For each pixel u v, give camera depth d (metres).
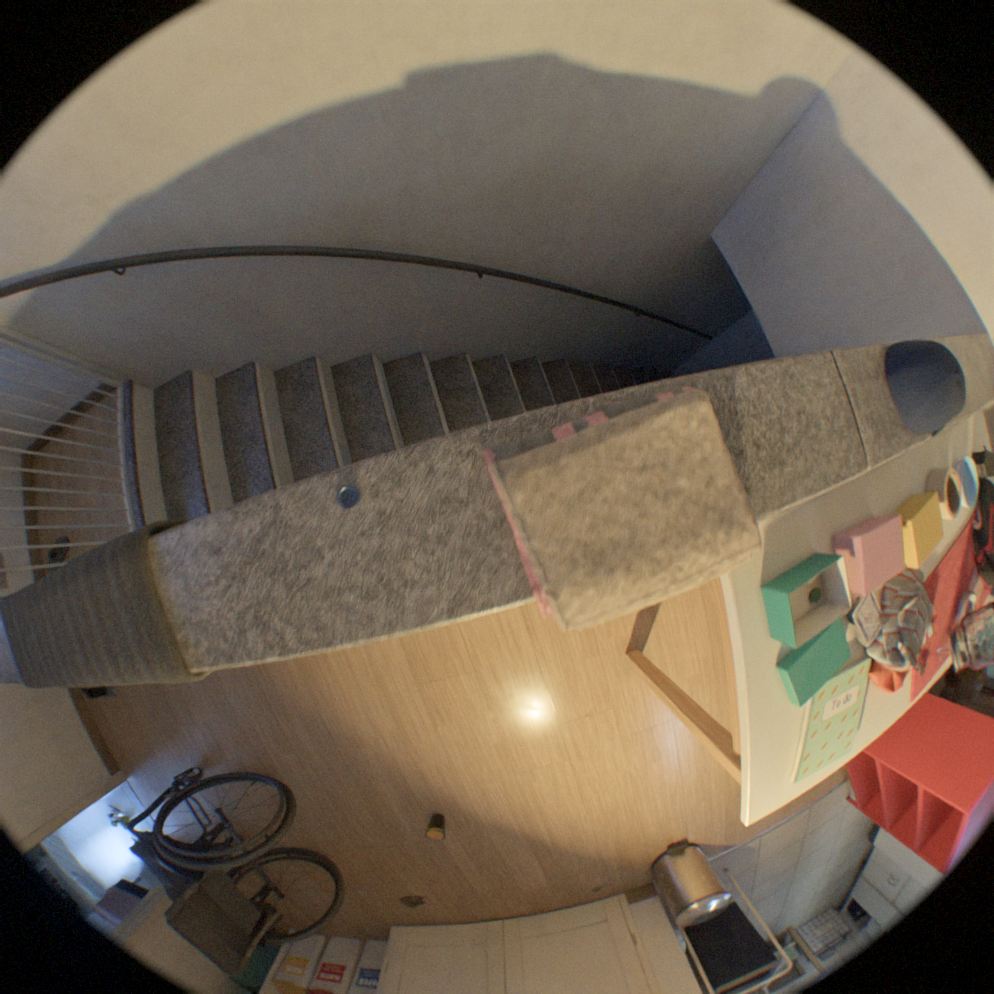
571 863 1.086
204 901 0.452
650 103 0.610
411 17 0.297
